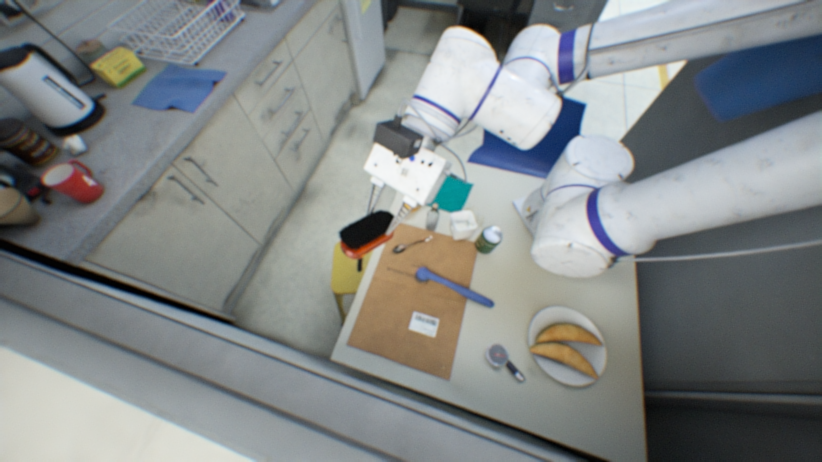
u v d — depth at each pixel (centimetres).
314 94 174.3
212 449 131.0
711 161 44.3
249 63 118.3
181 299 120.7
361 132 223.8
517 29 284.4
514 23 289.7
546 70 50.0
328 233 182.1
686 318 76.6
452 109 48.1
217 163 120.5
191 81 109.8
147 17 132.4
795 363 52.0
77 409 140.4
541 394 73.2
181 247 114.4
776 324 56.4
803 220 56.5
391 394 67.9
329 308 159.5
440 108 47.7
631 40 42.4
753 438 58.1
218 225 129.4
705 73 61.8
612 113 224.3
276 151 154.3
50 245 79.3
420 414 37.5
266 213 159.5
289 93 146.4
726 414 64.2
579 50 48.0
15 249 111.0
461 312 83.2
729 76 58.7
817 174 35.2
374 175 56.9
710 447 65.7
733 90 59.4
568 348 74.6
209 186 119.7
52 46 106.8
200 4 141.9
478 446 35.6
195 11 134.6
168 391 39.7
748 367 59.2
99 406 140.7
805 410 47.4
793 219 58.2
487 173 107.4
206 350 42.1
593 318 81.5
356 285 117.6
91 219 83.0
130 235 95.2
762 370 56.6
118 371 41.1
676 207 47.6
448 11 302.9
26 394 144.4
